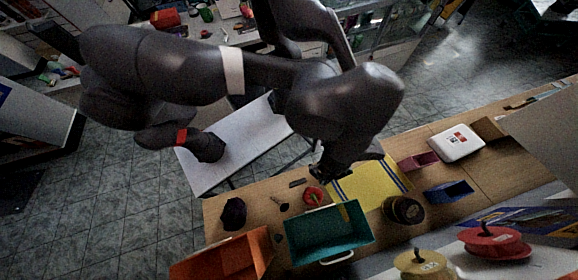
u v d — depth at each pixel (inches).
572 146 11.79
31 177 67.72
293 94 9.29
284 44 24.29
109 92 10.24
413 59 86.45
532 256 10.95
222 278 20.66
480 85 76.41
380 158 12.82
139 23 48.28
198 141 28.11
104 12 95.15
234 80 10.71
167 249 53.82
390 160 26.78
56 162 70.79
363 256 21.42
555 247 11.02
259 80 12.45
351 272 18.66
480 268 11.57
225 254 22.28
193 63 8.59
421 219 19.01
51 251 55.48
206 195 34.07
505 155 26.23
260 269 14.69
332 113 8.50
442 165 26.09
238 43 42.02
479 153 26.61
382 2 46.11
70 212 60.94
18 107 59.40
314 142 56.49
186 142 26.00
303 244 22.28
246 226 23.77
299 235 22.78
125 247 54.77
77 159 70.87
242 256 22.07
